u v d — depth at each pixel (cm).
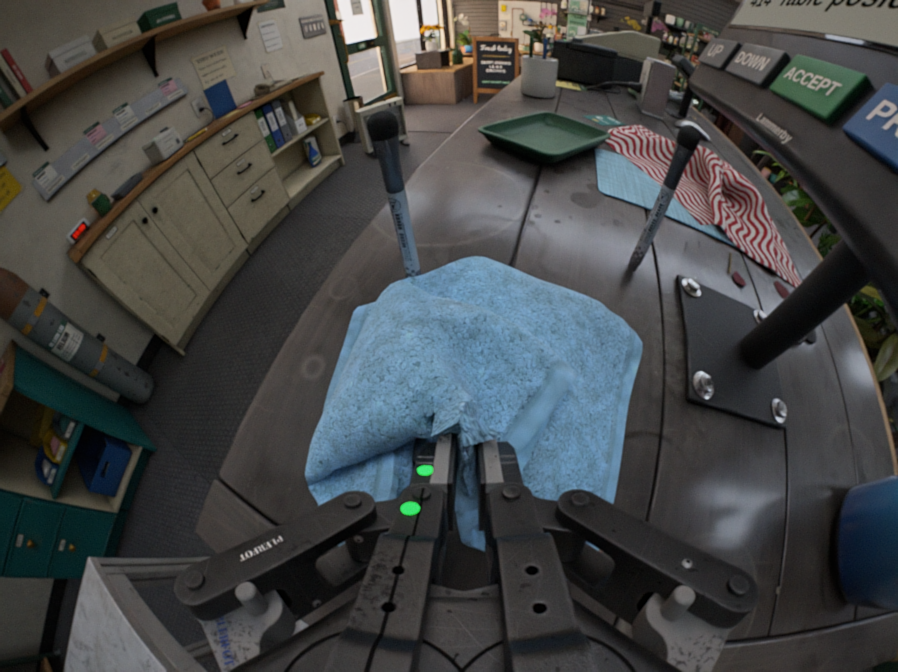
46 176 43.5
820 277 8.3
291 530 5.8
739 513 11.1
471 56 328.5
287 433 17.1
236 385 123.0
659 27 195.5
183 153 92.5
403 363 12.1
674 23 186.2
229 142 116.8
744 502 11.3
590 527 5.7
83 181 63.3
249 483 15.4
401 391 11.5
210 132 100.9
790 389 14.3
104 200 67.8
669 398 16.1
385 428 11.6
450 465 9.2
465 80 299.6
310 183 202.7
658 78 40.5
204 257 132.5
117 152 74.7
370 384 12.3
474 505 11.2
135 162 87.5
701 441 14.2
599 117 43.4
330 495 13.6
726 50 7.4
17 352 44.1
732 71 7.2
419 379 11.5
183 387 124.3
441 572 6.7
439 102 304.4
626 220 25.4
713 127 53.0
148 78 68.4
